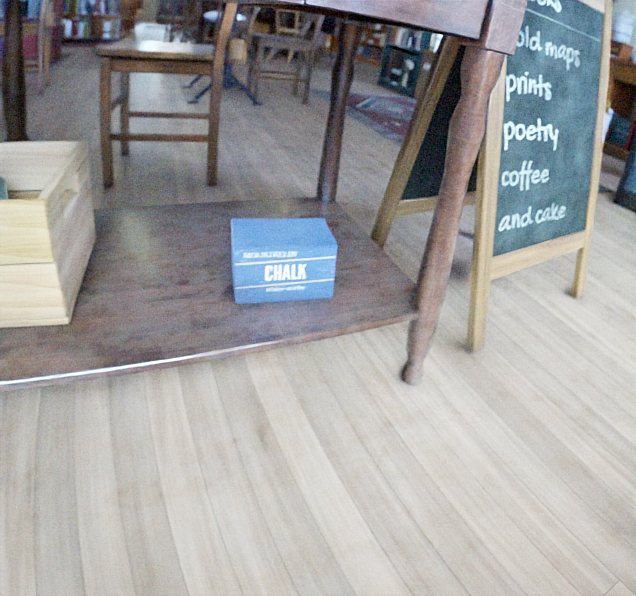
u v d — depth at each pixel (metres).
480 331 0.928
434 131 1.024
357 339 0.887
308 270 0.661
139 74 3.026
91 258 0.602
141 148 1.562
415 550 0.496
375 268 0.826
